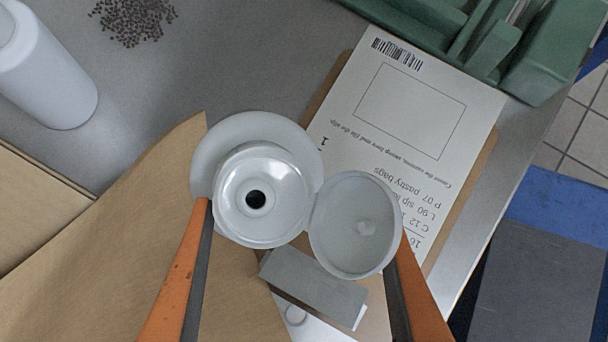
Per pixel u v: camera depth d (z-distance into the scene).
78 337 0.419
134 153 0.478
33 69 0.377
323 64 0.504
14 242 0.340
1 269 0.336
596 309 0.509
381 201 0.137
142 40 0.503
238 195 0.138
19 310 0.320
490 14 0.508
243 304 0.446
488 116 0.493
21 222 0.343
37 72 0.383
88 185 0.471
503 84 0.494
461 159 0.483
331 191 0.145
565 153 1.445
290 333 0.449
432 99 0.494
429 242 0.465
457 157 0.483
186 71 0.497
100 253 0.394
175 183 0.448
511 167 0.488
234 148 0.160
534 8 0.511
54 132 0.480
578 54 0.448
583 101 1.480
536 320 1.029
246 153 0.140
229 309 0.444
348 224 0.143
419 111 0.491
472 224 0.475
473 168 0.483
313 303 0.432
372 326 0.449
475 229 0.474
